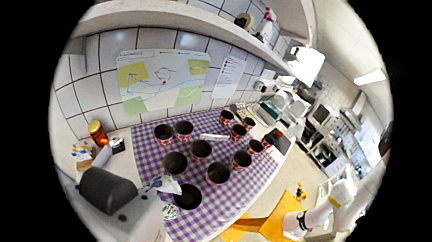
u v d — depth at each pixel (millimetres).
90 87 162
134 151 332
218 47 436
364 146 830
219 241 589
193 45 362
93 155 189
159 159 361
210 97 656
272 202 1095
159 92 416
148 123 466
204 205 287
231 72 611
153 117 479
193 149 435
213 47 422
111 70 206
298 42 672
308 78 1389
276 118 796
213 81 580
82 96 142
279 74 954
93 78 158
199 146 448
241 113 782
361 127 964
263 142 578
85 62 95
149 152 362
